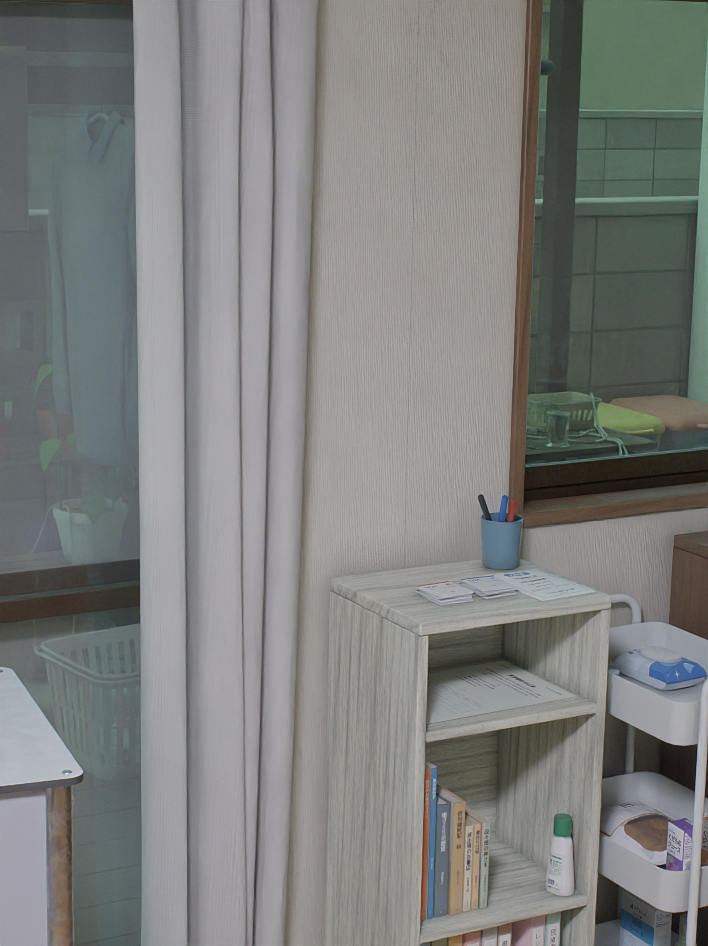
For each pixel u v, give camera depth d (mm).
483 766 3447
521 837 3413
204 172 2875
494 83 3208
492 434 3340
